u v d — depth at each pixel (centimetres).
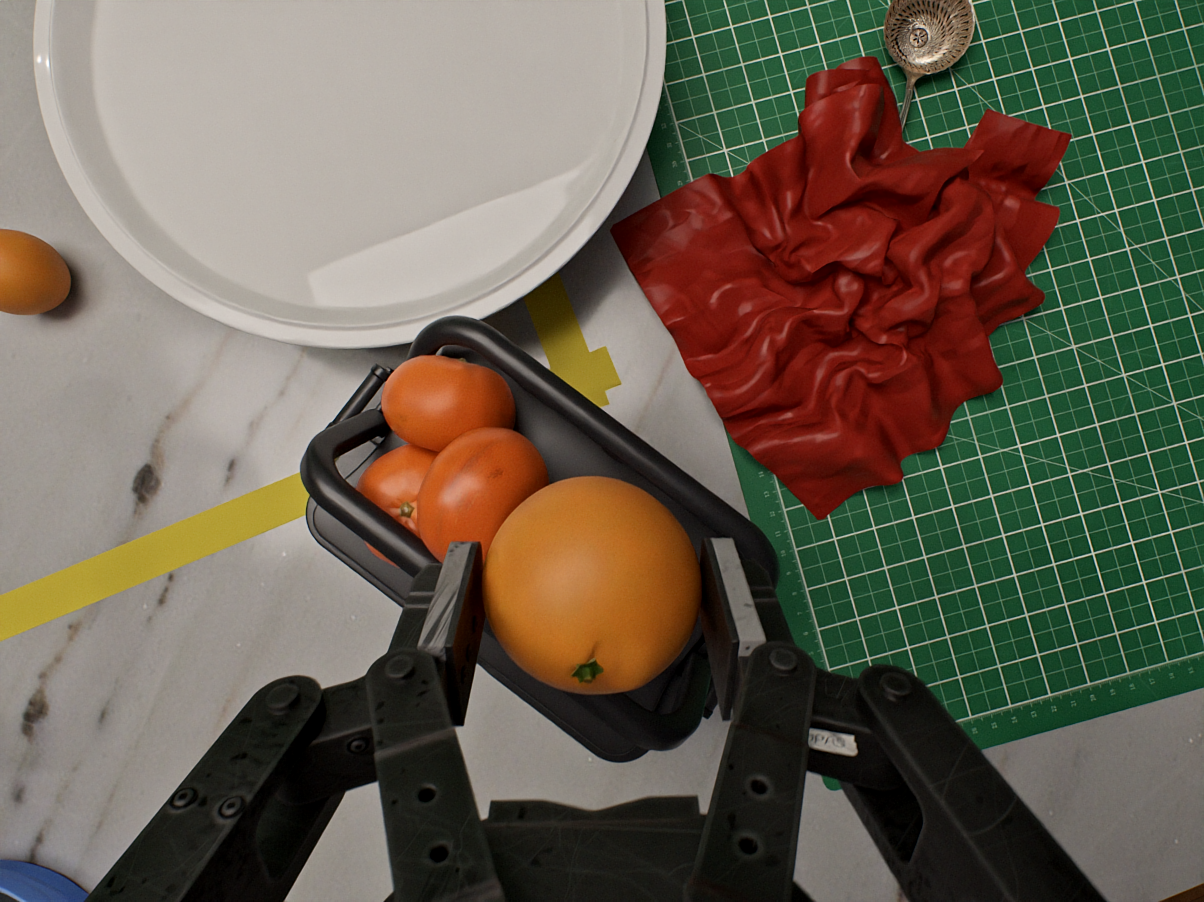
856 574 41.9
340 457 30.9
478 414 25.1
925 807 10.2
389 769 9.7
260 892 10.2
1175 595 41.9
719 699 14.3
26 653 41.7
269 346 42.5
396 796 9.4
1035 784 41.7
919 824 11.6
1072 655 41.8
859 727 11.7
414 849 8.7
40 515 42.0
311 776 11.6
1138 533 42.1
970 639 41.8
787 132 42.9
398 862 8.5
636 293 42.7
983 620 41.8
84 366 42.4
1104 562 42.0
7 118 42.9
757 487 42.1
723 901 7.9
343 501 24.7
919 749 10.7
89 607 41.8
